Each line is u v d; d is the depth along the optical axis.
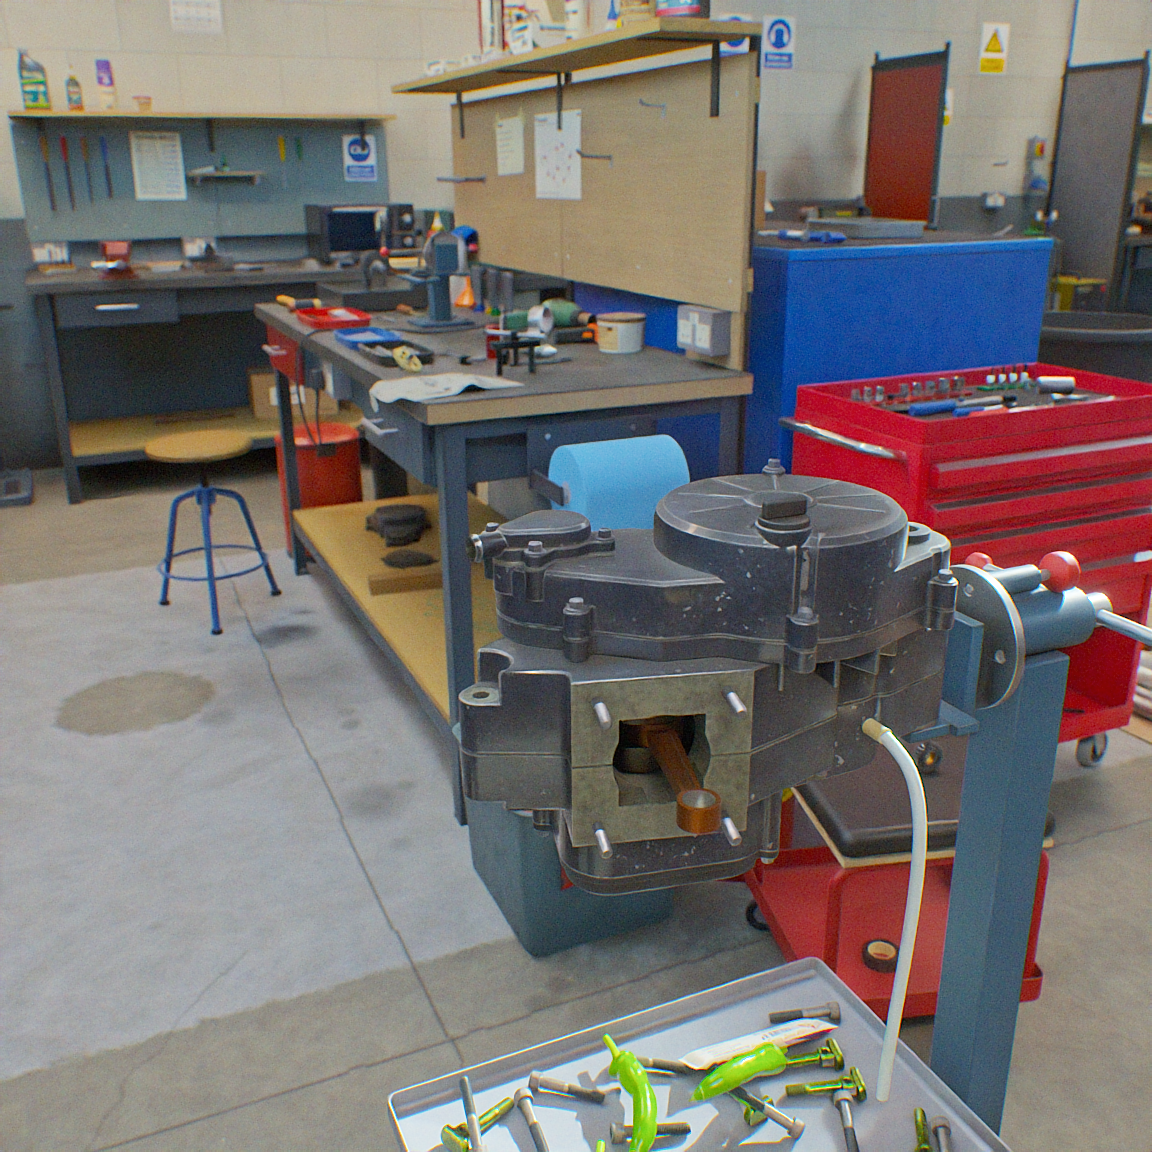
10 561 4.069
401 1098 1.018
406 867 2.253
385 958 1.993
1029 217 7.260
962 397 2.439
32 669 3.176
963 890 0.985
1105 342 4.188
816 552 0.671
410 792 2.526
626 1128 0.980
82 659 3.238
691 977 1.938
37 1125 1.650
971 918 0.981
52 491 4.968
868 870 1.633
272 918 2.103
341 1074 1.737
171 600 3.680
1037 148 7.029
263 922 2.092
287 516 4.012
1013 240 2.552
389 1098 1.008
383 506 3.661
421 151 5.605
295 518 3.806
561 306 2.937
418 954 2.002
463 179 3.461
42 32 4.822
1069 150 6.983
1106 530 2.280
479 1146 0.958
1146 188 7.538
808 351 2.412
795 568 0.673
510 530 0.711
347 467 3.959
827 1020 1.121
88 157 5.001
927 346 2.536
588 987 1.917
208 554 3.378
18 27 4.783
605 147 2.723
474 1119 0.975
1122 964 1.959
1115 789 2.509
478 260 3.641
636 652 0.702
